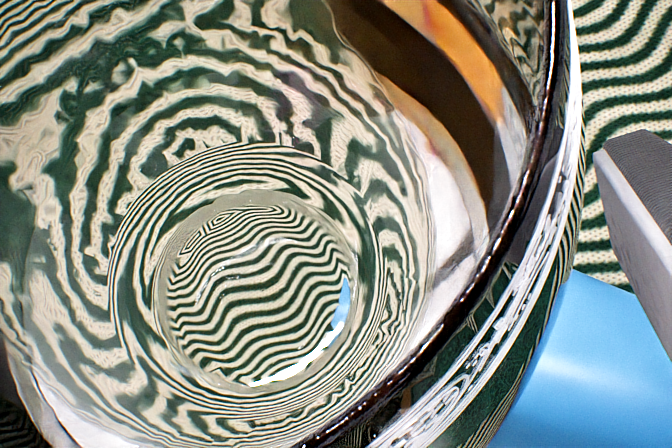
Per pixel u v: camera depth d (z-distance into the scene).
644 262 0.111
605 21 0.611
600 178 0.120
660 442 0.445
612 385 0.448
